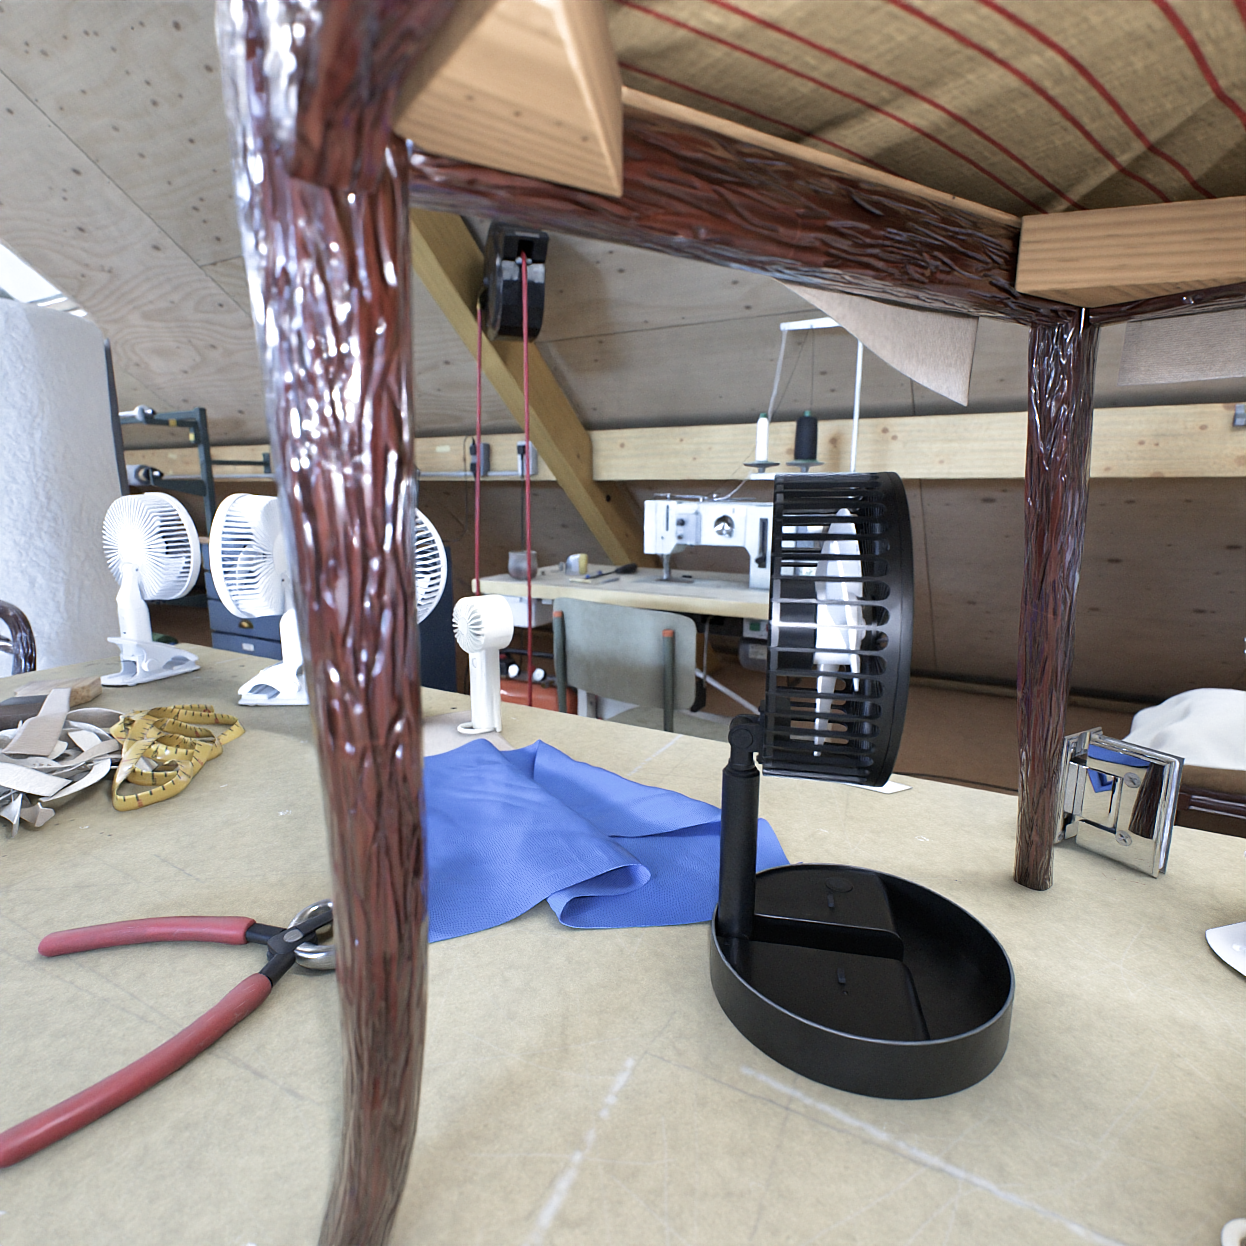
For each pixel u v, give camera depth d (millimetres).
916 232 307
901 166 285
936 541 2853
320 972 418
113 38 1910
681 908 479
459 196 215
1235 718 1793
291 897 494
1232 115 246
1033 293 347
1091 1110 325
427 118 181
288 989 404
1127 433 1973
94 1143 309
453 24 154
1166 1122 319
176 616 6032
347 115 161
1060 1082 341
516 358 2349
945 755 2927
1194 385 1888
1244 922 457
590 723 854
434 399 2999
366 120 164
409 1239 270
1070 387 391
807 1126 317
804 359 2204
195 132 2111
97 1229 274
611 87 205
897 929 418
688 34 201
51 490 1692
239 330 2965
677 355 2349
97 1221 277
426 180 206
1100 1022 379
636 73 220
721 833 403
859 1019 342
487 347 2248
